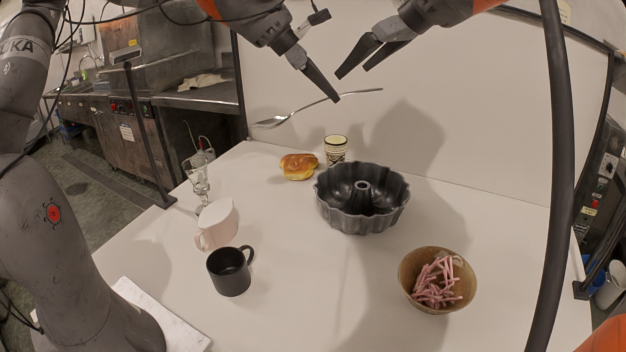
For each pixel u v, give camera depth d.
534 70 0.616
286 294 0.595
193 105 1.455
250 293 0.596
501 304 0.518
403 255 0.675
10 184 0.188
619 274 0.954
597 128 0.561
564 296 0.486
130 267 0.642
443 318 0.516
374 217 0.660
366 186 0.786
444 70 0.757
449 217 0.781
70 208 0.283
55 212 0.243
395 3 0.385
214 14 0.464
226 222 0.694
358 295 0.586
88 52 3.052
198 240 0.642
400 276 0.532
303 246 0.716
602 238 0.821
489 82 0.707
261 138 1.222
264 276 0.637
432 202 0.844
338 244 0.718
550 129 0.667
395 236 0.732
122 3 0.349
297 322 0.535
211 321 0.532
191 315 0.540
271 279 0.630
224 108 1.363
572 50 0.514
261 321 0.537
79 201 2.138
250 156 1.122
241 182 0.969
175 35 1.665
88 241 1.713
